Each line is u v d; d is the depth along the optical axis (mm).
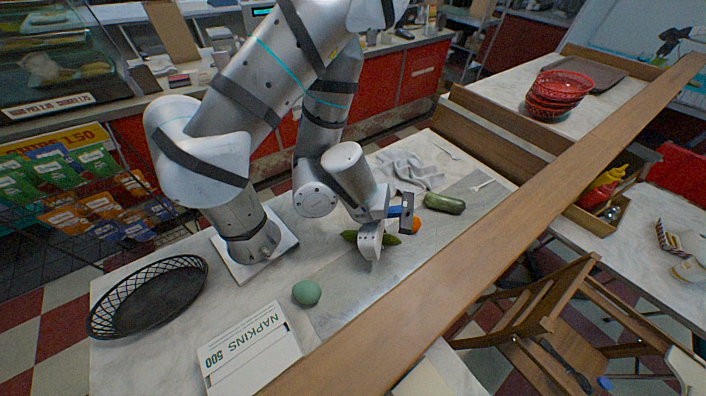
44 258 1558
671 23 2078
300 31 304
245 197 501
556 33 2814
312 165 528
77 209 1184
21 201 951
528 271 1611
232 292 605
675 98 1717
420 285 316
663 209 1031
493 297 1265
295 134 1874
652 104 690
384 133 2636
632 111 657
